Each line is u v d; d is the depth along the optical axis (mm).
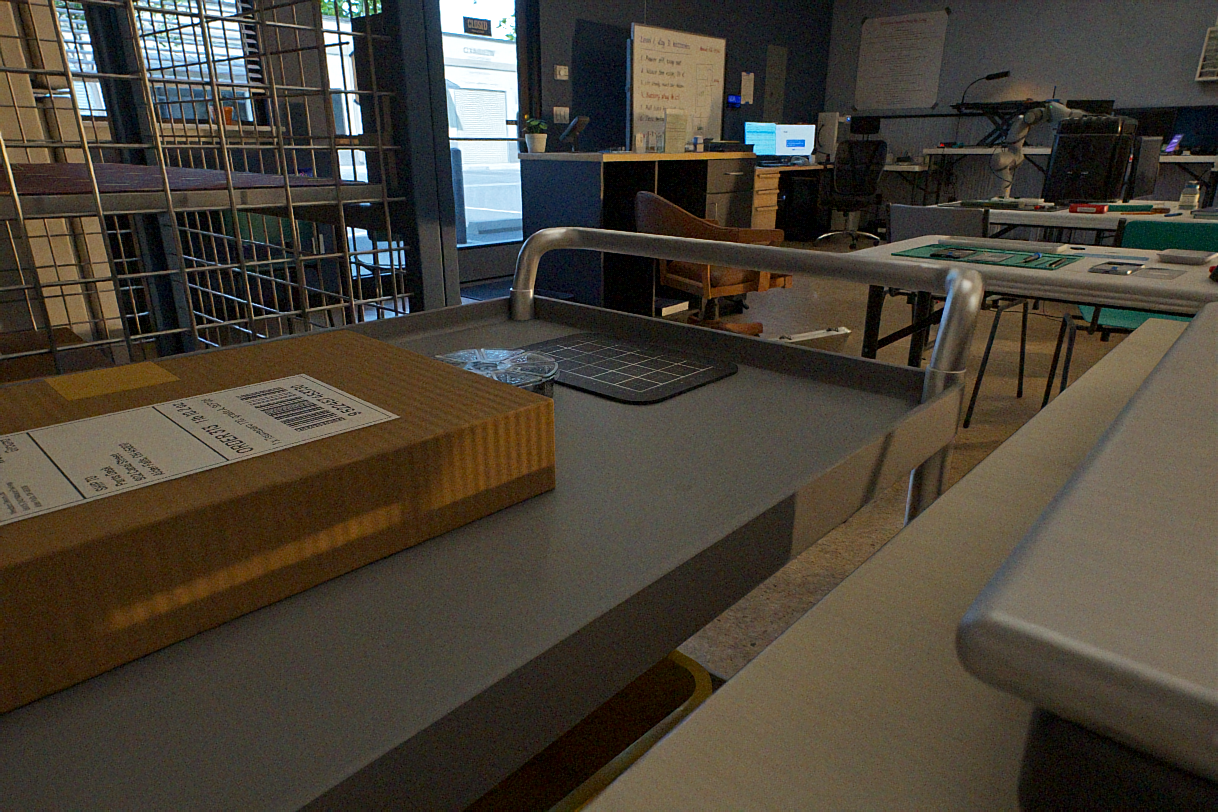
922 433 461
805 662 158
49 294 1419
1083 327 2496
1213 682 90
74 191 605
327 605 298
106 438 328
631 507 378
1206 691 89
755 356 620
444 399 380
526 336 713
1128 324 2441
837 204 7586
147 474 293
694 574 297
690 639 1624
